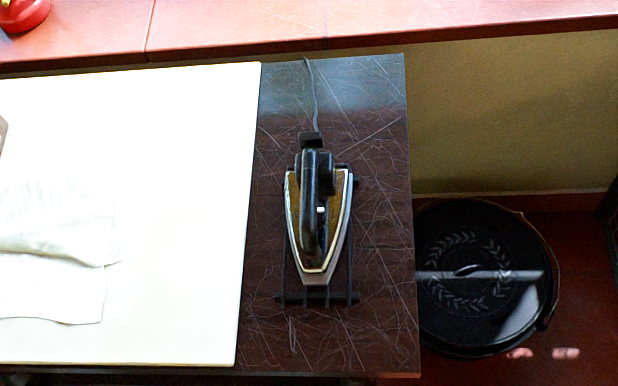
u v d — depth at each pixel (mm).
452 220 1529
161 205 1021
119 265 980
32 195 1072
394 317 880
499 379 1561
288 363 873
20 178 1095
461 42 1184
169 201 1023
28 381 1509
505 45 1185
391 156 1009
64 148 1113
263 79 1132
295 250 900
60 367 926
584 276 1651
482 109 1367
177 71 1160
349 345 871
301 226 826
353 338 875
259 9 1232
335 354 868
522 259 1453
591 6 1101
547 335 1593
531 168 1575
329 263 886
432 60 1233
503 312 1400
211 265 953
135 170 1065
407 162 999
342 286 915
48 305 963
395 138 1025
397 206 964
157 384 1492
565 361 1556
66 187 1068
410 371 841
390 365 849
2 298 984
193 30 1233
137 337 916
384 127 1039
